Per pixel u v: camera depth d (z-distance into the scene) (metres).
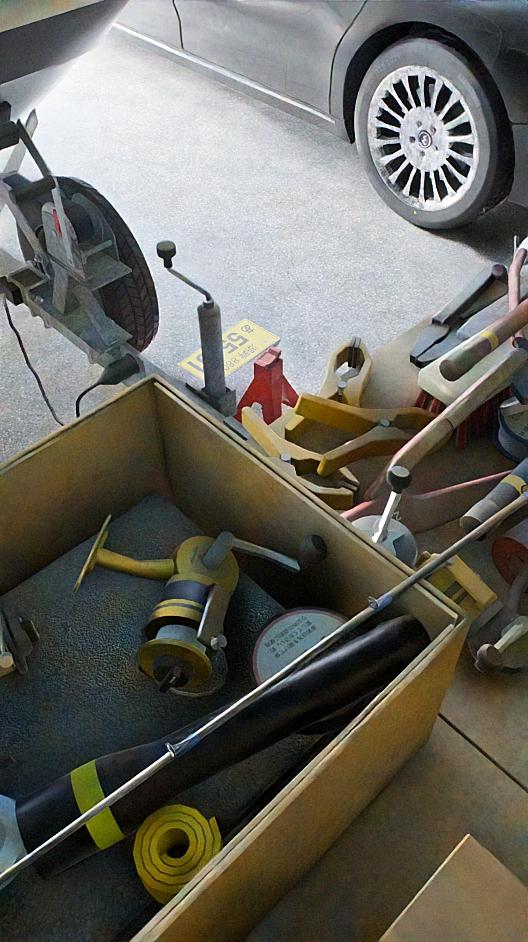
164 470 0.669
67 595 0.556
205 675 0.479
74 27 1.783
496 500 0.653
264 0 3.040
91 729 0.490
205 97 3.948
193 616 0.479
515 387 0.728
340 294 2.834
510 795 0.554
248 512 0.587
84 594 0.557
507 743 0.579
